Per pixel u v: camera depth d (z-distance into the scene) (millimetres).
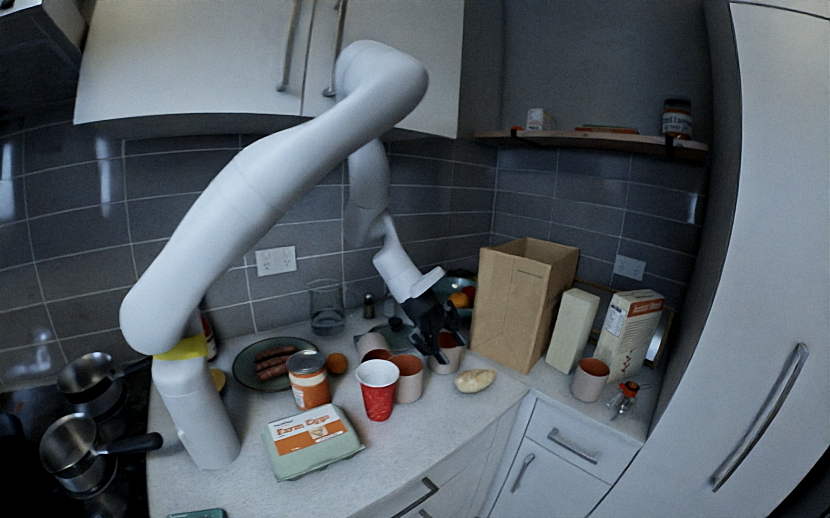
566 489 577
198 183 550
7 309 190
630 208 888
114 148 375
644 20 654
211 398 323
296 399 494
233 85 329
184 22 235
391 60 268
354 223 525
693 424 353
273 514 281
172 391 269
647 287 875
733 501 247
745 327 289
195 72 281
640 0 629
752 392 269
